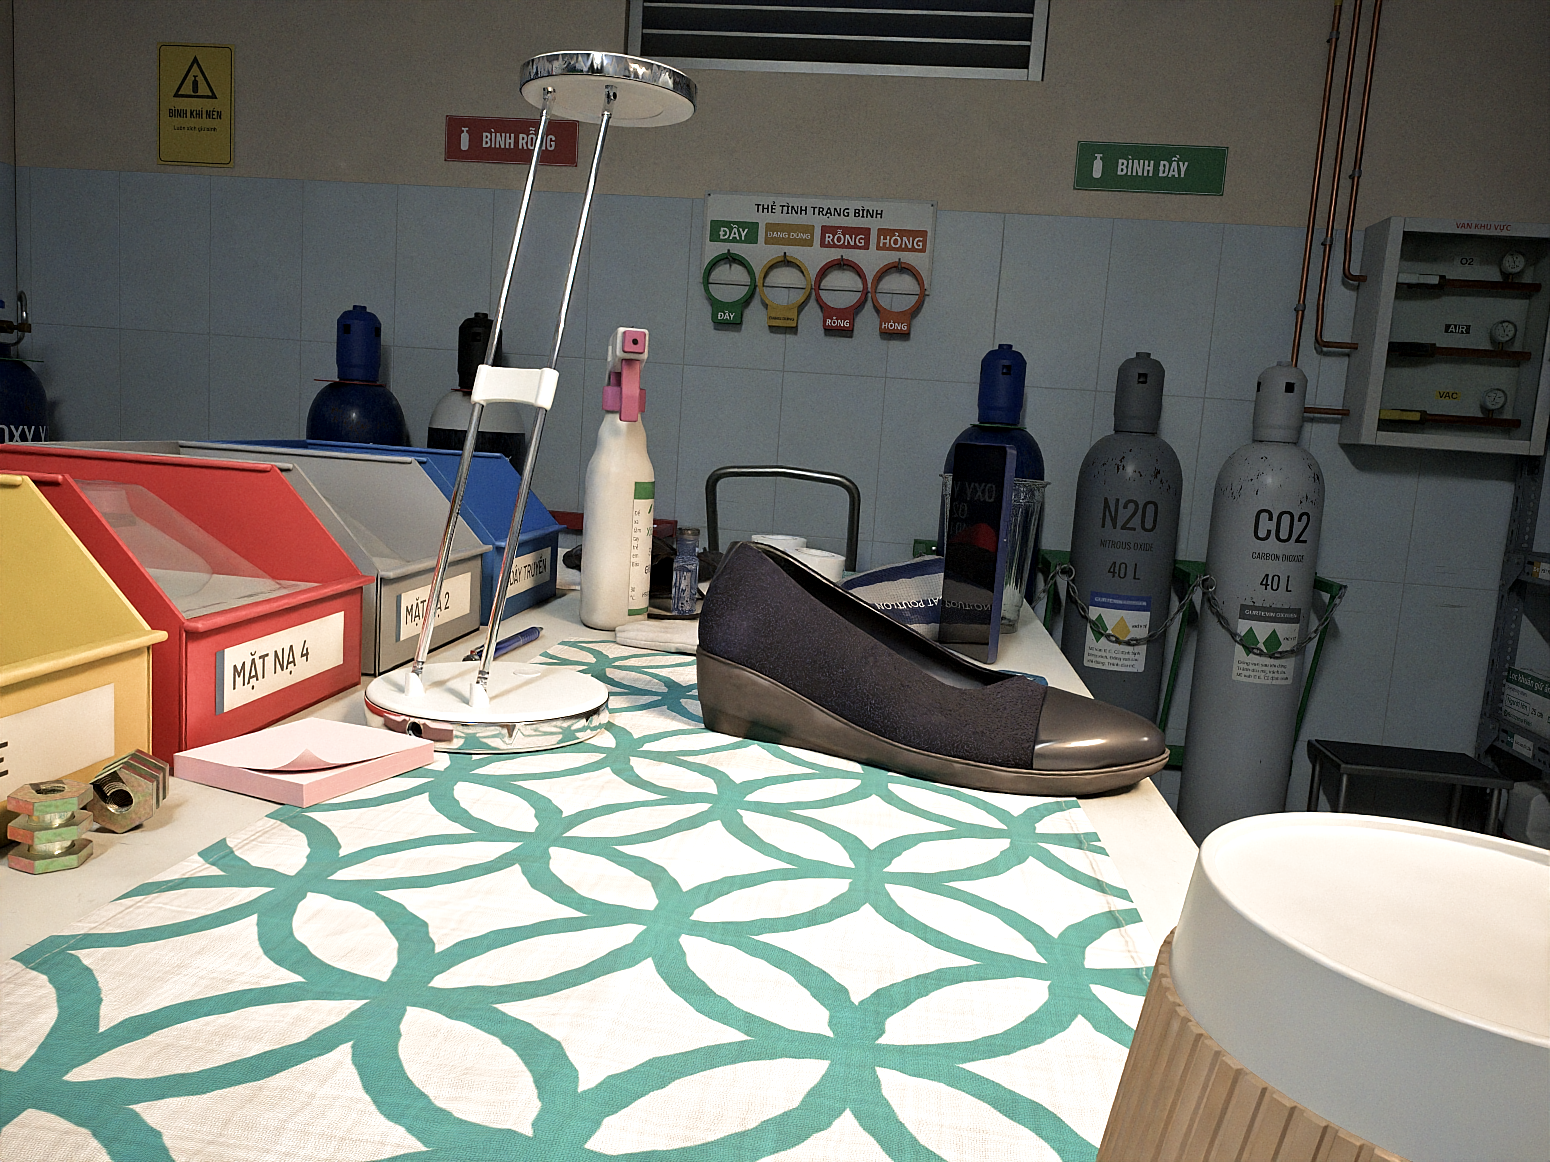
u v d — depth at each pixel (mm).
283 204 2907
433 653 769
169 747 504
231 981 323
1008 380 2546
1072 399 2736
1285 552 2459
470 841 439
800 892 412
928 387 2772
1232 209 2646
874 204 2731
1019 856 460
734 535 2871
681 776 535
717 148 2766
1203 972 145
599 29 2766
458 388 2910
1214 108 2625
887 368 2779
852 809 505
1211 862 155
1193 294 2677
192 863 401
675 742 592
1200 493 2727
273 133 2890
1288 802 2788
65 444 745
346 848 424
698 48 2809
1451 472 2656
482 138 2826
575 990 328
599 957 349
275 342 2952
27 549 477
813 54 2784
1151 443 2503
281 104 2879
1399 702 2729
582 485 2902
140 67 2911
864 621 641
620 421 892
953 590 906
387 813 462
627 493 873
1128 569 2500
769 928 381
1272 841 171
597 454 892
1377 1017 123
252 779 472
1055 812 522
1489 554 2667
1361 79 2582
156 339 2989
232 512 665
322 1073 282
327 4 2836
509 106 2813
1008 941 383
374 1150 255
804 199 2748
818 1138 270
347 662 653
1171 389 2707
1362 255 2618
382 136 2859
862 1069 300
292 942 349
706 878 417
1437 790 2743
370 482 850
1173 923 411
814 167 2745
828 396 2803
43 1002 306
